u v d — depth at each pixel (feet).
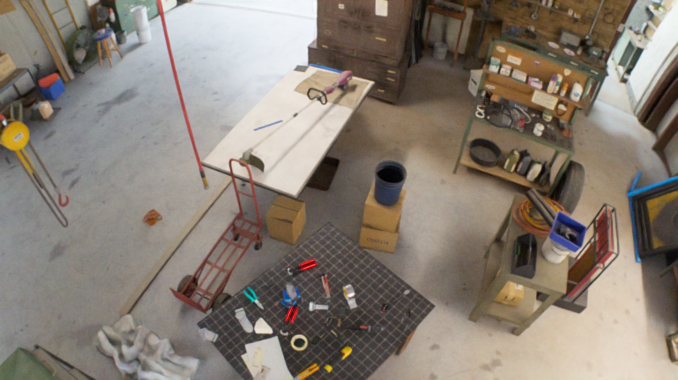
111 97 18.024
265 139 11.028
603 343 10.044
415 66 20.079
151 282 11.327
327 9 15.351
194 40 21.885
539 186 13.663
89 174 14.360
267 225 12.184
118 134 16.030
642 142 17.139
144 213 13.154
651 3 20.209
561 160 15.682
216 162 11.344
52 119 16.941
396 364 10.020
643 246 12.168
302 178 11.002
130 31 23.167
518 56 12.079
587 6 15.868
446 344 10.394
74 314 10.307
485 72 12.496
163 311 10.750
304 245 9.420
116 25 22.092
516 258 8.877
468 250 12.538
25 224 12.472
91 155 15.117
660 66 16.523
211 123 16.495
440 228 13.118
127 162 14.847
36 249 11.764
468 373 9.781
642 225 12.675
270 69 19.452
